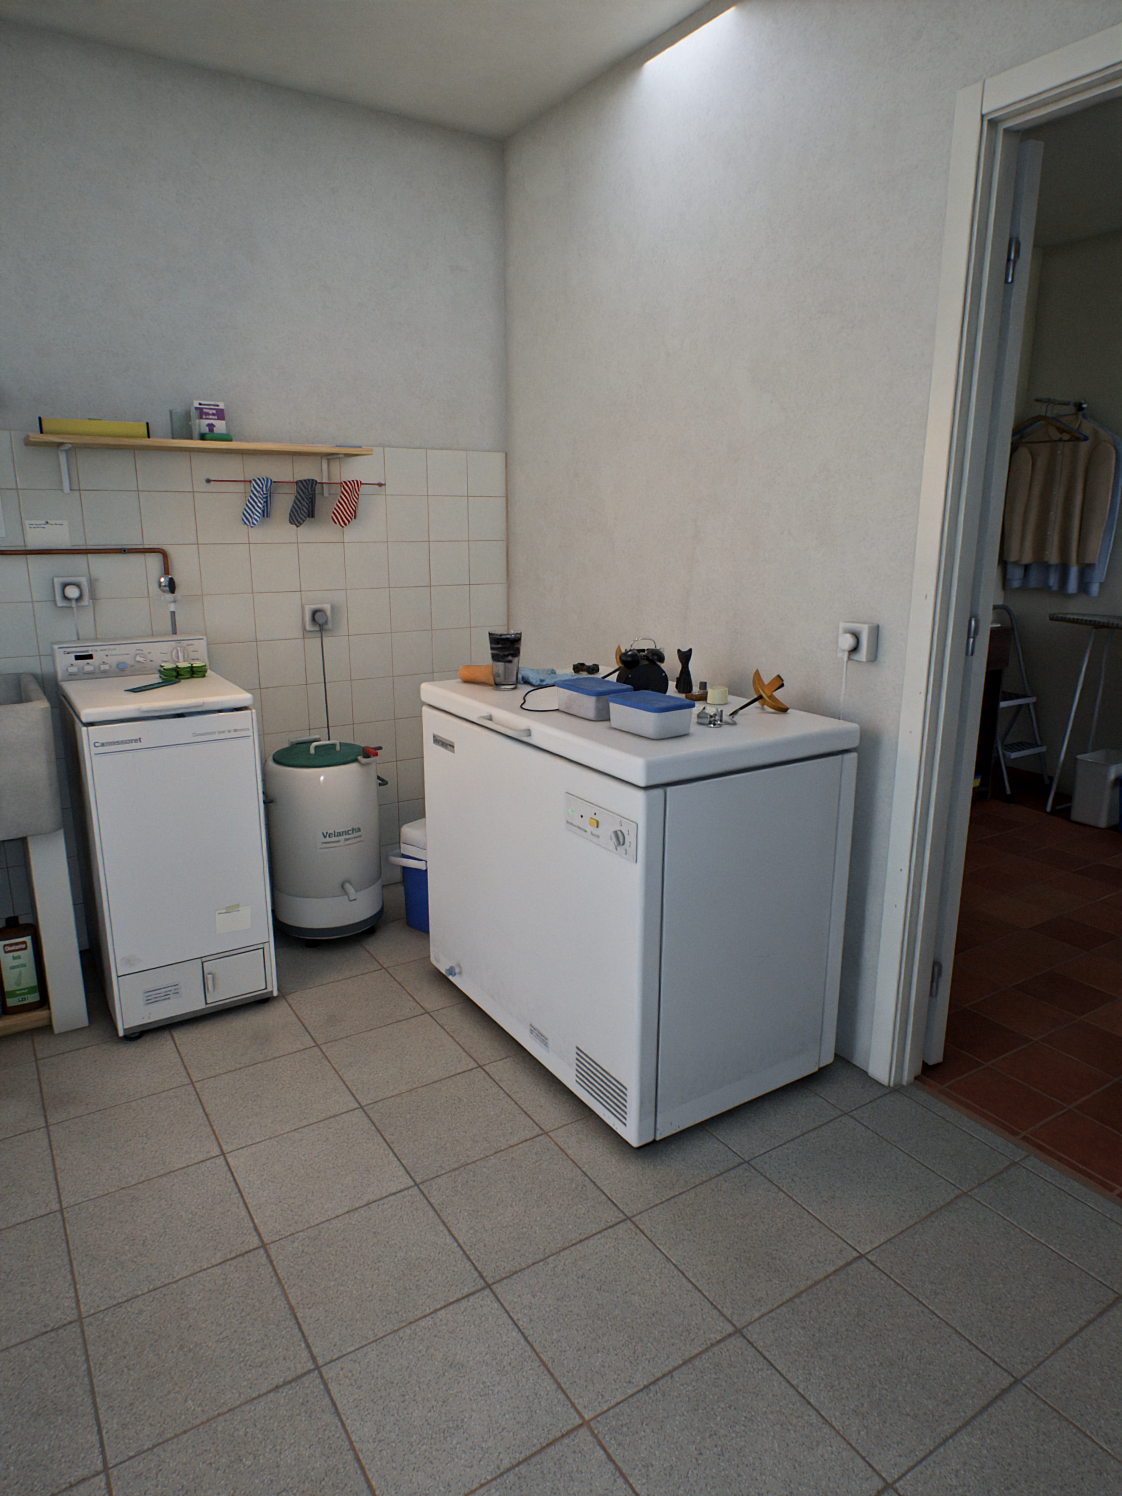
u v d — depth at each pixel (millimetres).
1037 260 4317
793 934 2073
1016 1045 2389
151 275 2637
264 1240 1738
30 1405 1414
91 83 2475
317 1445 1355
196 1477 1309
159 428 2725
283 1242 1733
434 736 2520
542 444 3130
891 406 1981
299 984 2689
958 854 2165
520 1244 1730
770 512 2308
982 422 1897
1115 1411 1410
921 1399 1428
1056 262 4280
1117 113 2874
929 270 1868
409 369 3086
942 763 2037
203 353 2748
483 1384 1451
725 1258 1699
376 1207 1822
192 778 2341
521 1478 1309
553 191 2898
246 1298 1609
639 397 2675
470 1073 2261
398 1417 1397
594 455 2892
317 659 3108
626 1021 1903
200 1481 1304
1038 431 4333
